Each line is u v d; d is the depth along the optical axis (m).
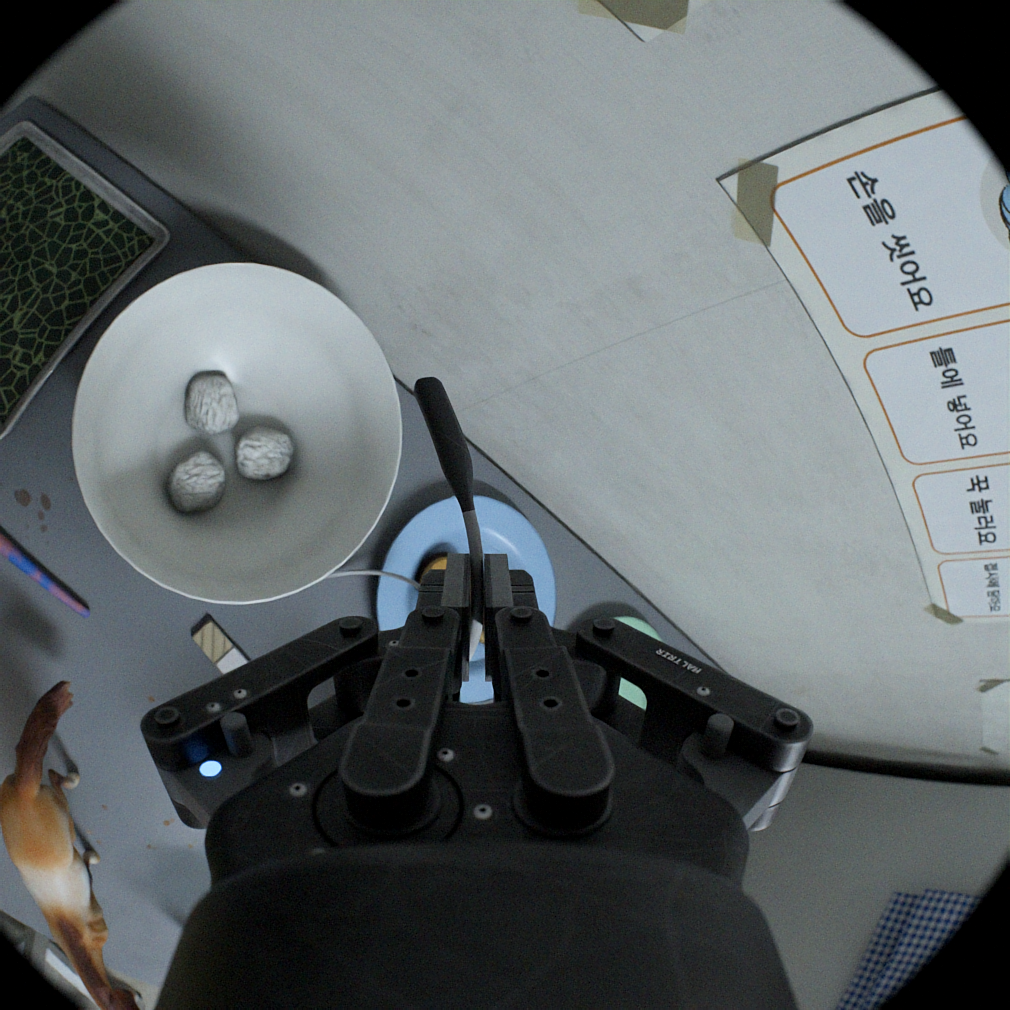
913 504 0.291
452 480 0.161
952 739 0.534
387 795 0.068
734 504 0.409
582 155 0.228
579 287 0.309
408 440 0.482
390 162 0.282
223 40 0.221
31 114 0.281
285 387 0.409
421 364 0.460
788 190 0.186
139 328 0.304
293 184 0.327
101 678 0.332
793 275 0.223
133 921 0.306
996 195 0.117
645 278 0.279
